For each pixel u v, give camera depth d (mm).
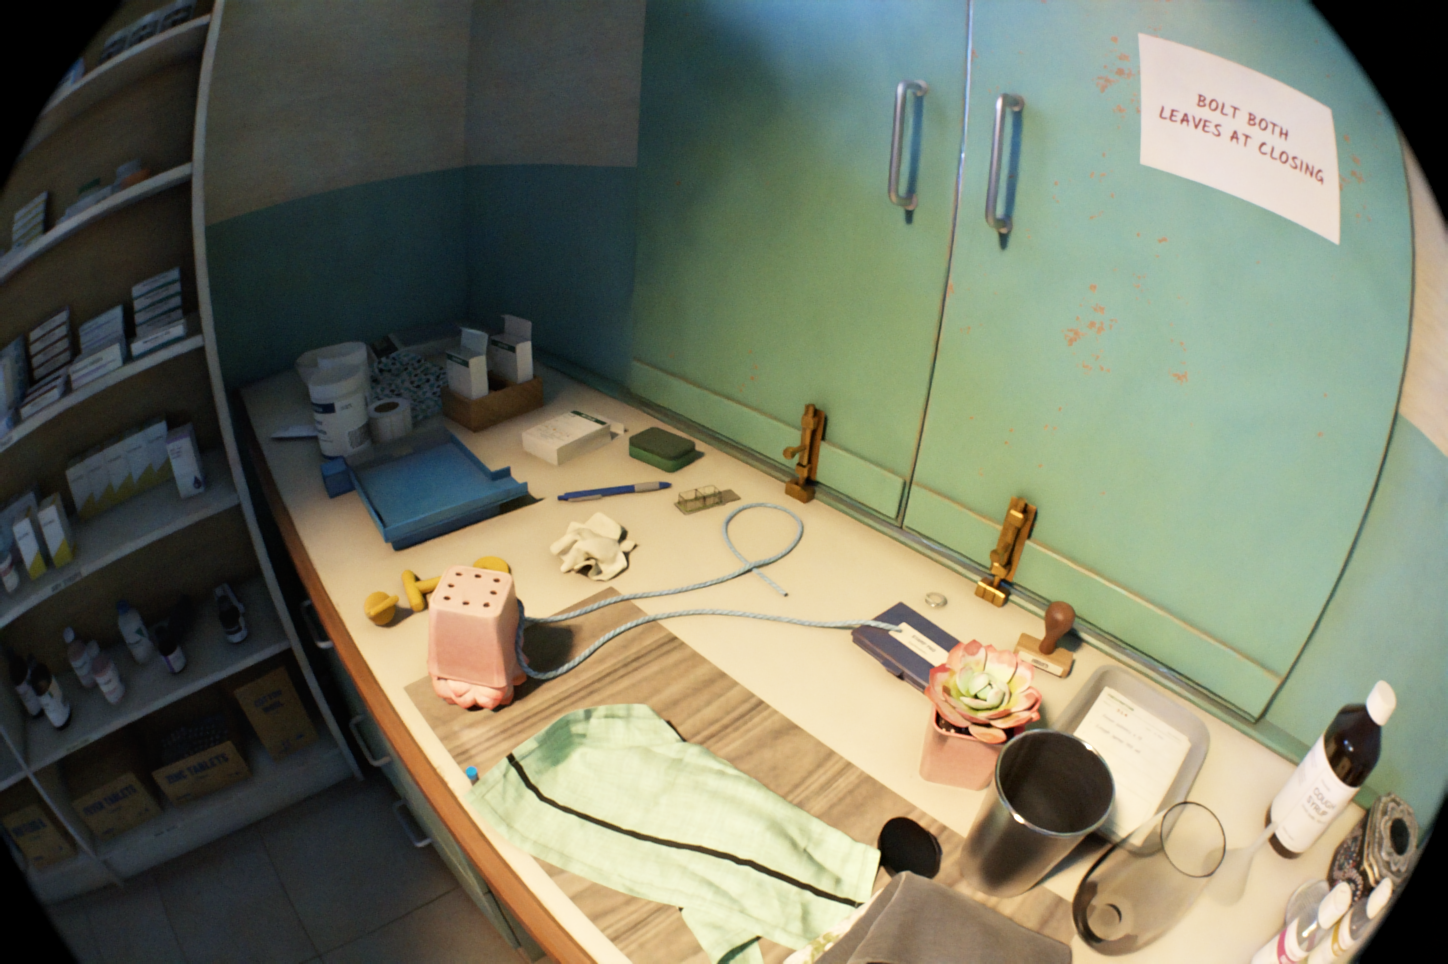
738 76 656
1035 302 531
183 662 971
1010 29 424
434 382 1027
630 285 980
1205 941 290
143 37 432
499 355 961
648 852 399
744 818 407
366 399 922
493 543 692
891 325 652
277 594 1053
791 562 694
